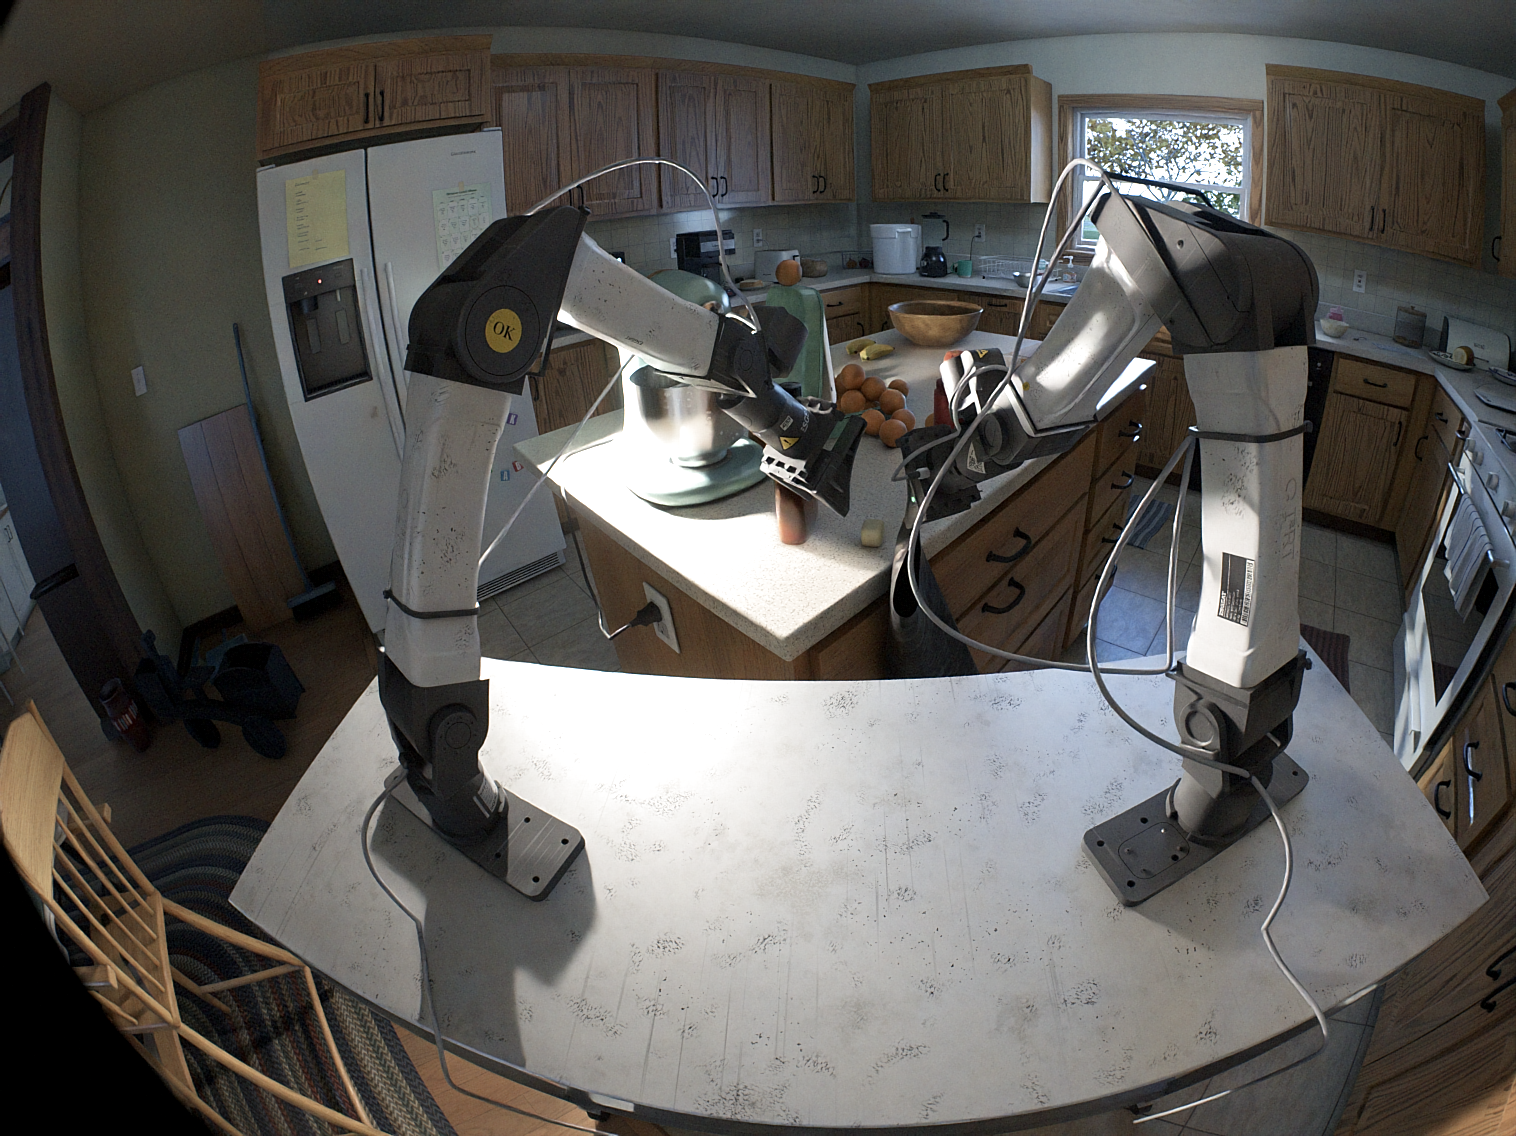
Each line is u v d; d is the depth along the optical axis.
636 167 2.596
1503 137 1.356
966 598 0.986
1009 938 0.284
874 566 0.756
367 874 0.254
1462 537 1.031
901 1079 0.196
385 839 0.291
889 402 1.166
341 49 1.193
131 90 0.647
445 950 0.224
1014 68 2.929
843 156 3.646
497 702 0.462
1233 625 0.301
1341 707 0.417
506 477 1.979
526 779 0.386
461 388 0.299
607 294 0.401
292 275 1.201
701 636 0.841
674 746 0.442
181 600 1.310
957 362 0.587
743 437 1.083
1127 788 0.389
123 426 1.029
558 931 0.267
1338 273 2.442
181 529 1.325
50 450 0.509
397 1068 0.401
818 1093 0.186
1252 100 2.430
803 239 3.981
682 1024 0.221
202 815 0.701
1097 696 0.488
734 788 0.406
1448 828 0.654
